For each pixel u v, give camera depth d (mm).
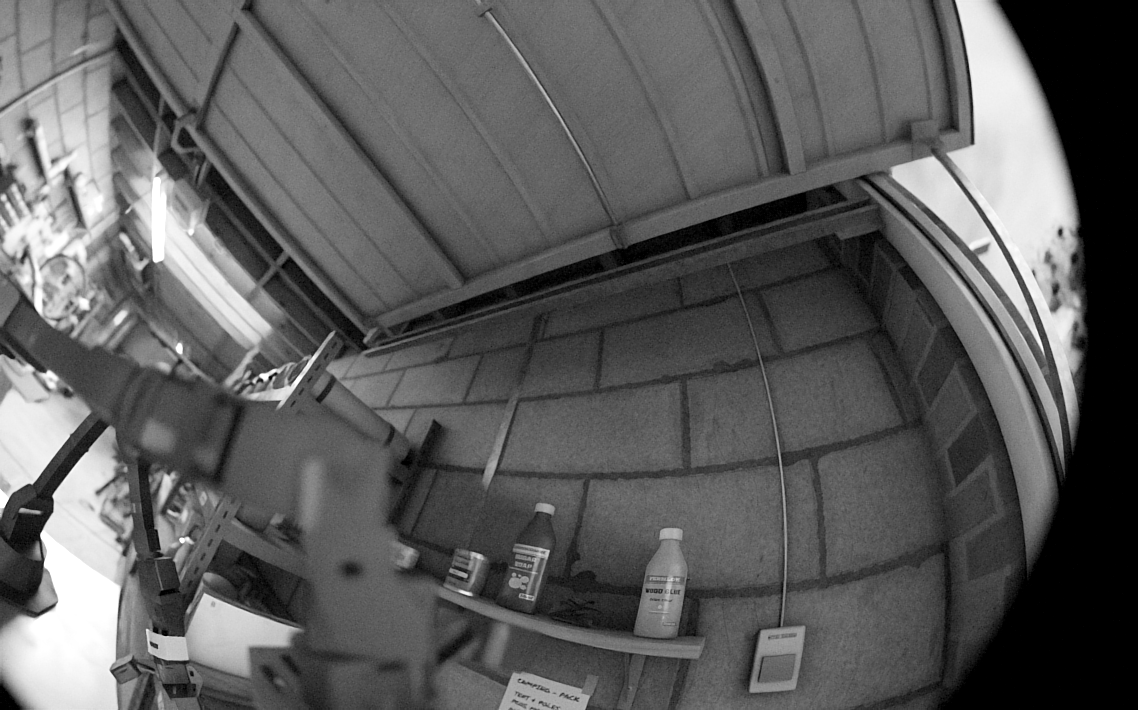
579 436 716
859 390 347
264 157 875
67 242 1492
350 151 746
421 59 570
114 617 185
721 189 558
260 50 565
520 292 1294
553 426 782
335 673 63
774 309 592
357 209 929
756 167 495
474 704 342
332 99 684
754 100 409
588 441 692
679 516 454
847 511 253
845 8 174
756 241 489
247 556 1057
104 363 82
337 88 659
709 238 937
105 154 1368
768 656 180
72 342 78
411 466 967
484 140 671
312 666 67
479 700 347
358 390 1611
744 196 519
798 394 443
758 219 838
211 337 3558
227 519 482
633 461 591
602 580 447
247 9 501
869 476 254
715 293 745
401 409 1244
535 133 631
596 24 431
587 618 352
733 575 322
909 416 240
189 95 737
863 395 336
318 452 103
